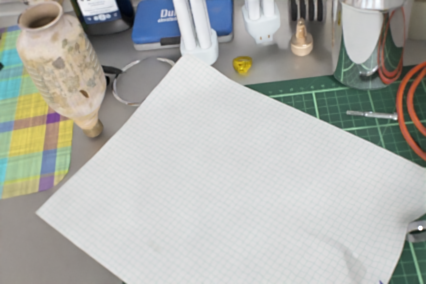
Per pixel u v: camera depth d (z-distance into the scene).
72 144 0.519
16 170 0.507
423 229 0.407
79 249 0.444
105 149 0.507
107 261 0.431
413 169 0.441
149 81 0.558
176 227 0.440
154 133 0.507
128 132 0.514
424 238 0.399
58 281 0.429
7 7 0.676
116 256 0.432
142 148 0.498
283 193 0.445
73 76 0.436
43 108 0.554
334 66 0.499
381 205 0.423
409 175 0.437
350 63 0.474
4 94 0.577
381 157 0.453
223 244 0.424
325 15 0.564
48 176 0.496
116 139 0.512
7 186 0.496
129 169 0.485
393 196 0.426
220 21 0.574
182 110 0.520
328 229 0.418
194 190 0.460
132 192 0.468
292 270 0.401
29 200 0.484
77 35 0.426
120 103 0.544
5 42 0.635
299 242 0.415
